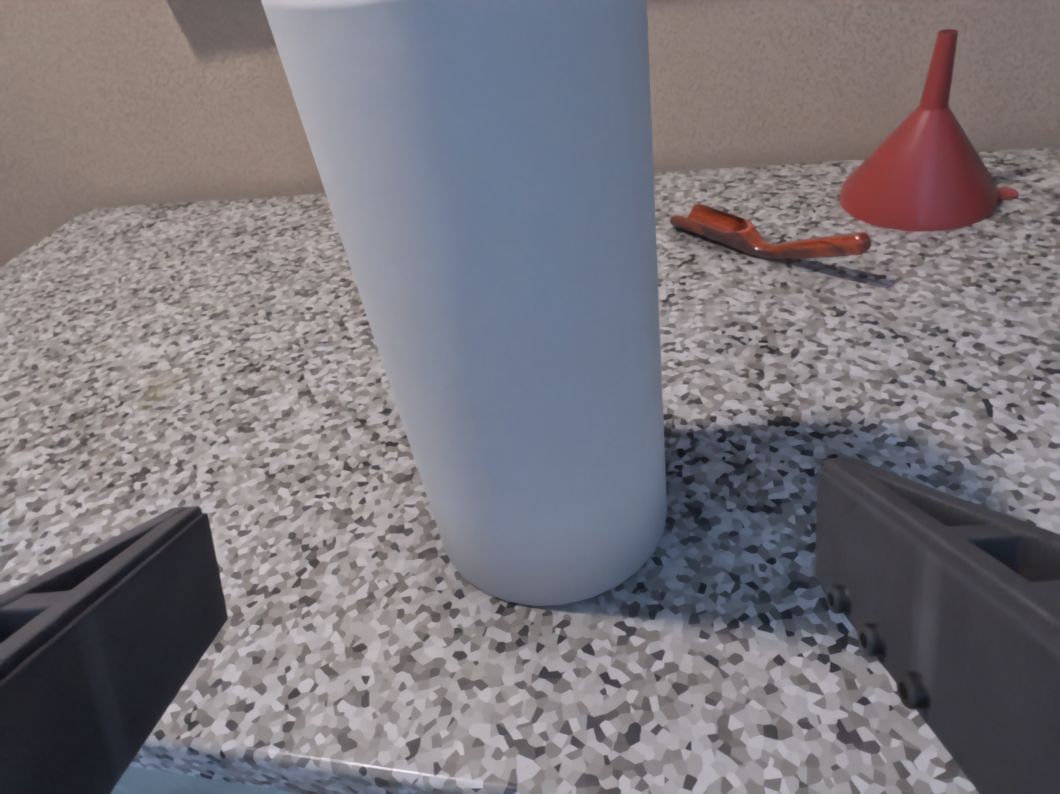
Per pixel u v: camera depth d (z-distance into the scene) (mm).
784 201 543
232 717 278
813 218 516
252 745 268
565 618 291
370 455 386
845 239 424
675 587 295
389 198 192
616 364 234
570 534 269
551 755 249
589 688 266
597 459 252
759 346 410
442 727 263
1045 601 58
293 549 342
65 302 591
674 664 269
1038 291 412
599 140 190
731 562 300
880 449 336
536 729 257
